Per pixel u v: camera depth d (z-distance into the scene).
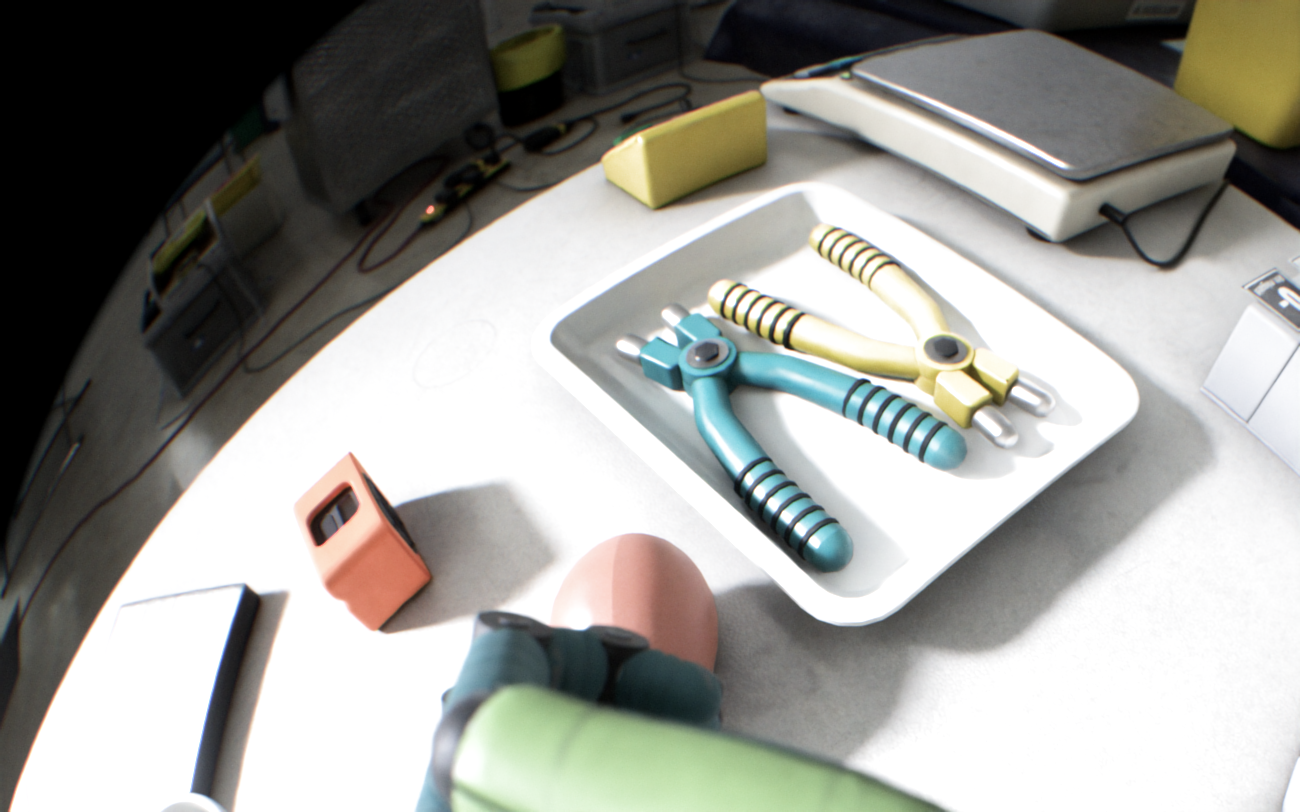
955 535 0.262
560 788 0.071
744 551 0.251
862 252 0.305
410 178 1.242
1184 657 0.298
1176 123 0.331
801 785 0.076
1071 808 0.277
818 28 0.496
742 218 0.296
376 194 1.207
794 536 0.267
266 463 0.259
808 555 0.268
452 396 0.282
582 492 0.279
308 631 0.246
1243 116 0.422
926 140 0.325
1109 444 0.320
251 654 0.239
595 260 0.312
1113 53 0.459
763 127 0.318
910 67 0.313
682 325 0.281
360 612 0.233
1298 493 0.331
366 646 0.250
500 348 0.292
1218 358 0.315
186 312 0.802
